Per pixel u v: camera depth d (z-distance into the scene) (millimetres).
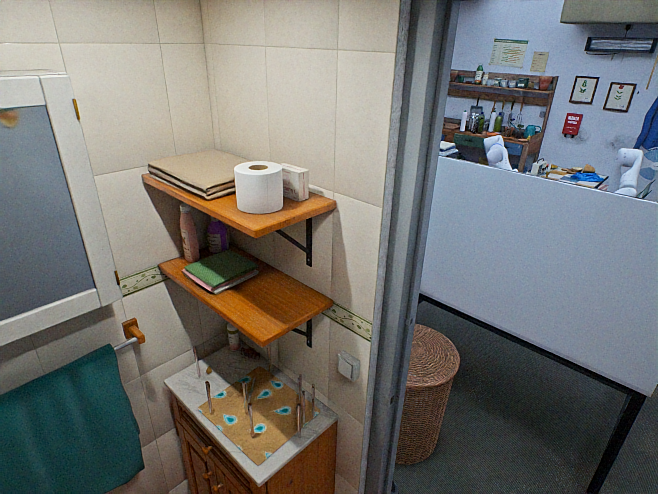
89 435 1298
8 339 976
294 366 1466
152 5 1101
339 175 1023
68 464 1271
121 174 1186
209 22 1187
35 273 979
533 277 1844
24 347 1149
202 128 1320
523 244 1828
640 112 4455
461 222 2003
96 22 1024
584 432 2340
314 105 1007
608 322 1688
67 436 1235
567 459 2187
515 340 2022
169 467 1706
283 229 1254
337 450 1443
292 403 1394
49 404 1168
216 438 1277
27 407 1126
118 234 1236
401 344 1153
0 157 860
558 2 4649
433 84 845
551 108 5027
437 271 2191
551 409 2481
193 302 1519
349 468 1425
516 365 2810
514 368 2784
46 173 929
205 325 1597
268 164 991
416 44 817
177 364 1560
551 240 1740
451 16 792
